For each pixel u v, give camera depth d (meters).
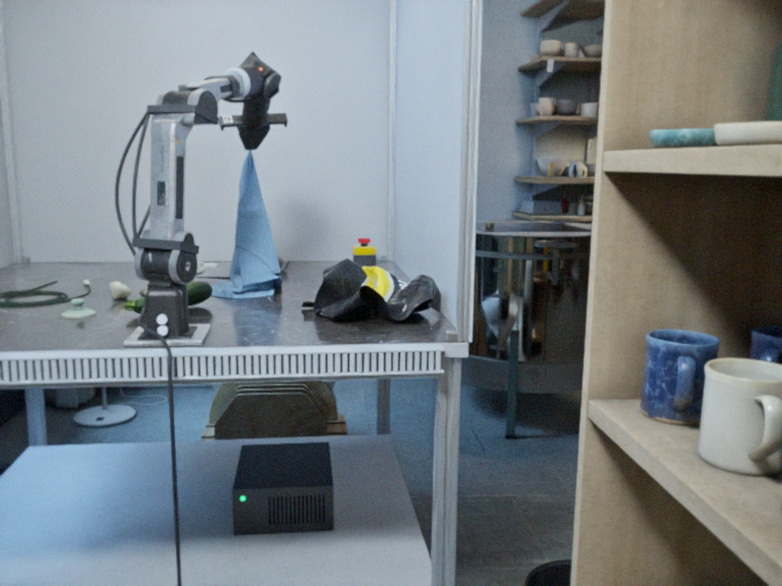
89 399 3.334
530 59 3.935
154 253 1.255
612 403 0.932
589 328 0.936
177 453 2.230
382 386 2.376
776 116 0.839
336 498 1.942
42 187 2.186
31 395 2.253
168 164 1.232
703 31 0.876
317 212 2.298
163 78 2.171
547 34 4.013
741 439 0.713
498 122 4.072
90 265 2.172
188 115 1.244
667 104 0.888
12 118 2.141
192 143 2.215
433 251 1.621
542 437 3.014
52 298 1.650
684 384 0.808
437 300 1.506
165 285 1.246
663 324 0.939
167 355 1.170
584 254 2.925
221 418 2.547
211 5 2.151
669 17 0.869
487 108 4.052
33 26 2.103
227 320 1.440
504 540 2.186
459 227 1.258
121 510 1.863
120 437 2.967
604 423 0.895
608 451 0.964
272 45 2.192
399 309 1.450
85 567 1.601
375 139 2.279
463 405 3.404
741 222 0.925
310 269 2.137
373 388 3.646
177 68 2.171
